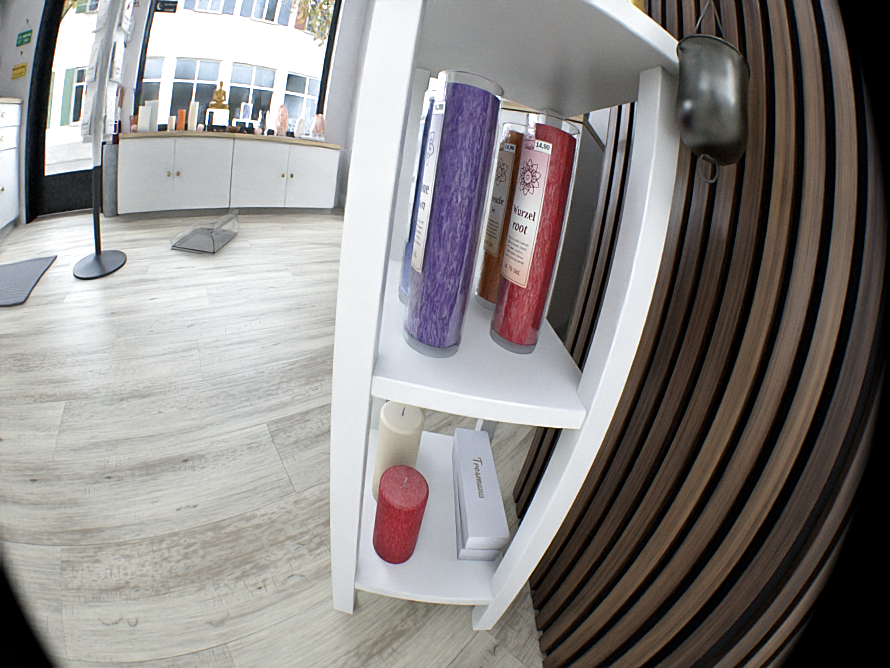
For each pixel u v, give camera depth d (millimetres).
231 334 934
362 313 234
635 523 246
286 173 2450
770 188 128
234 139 2044
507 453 773
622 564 243
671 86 176
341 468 274
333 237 2258
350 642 319
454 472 541
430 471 557
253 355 881
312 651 288
